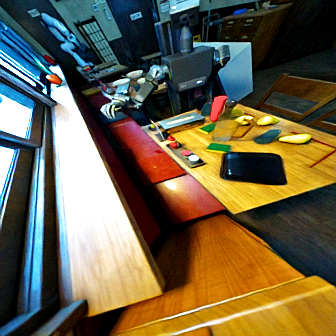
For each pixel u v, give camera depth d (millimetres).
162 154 884
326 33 1852
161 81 716
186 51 607
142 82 1092
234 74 1235
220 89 1441
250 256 283
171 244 518
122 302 188
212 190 459
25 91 680
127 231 248
